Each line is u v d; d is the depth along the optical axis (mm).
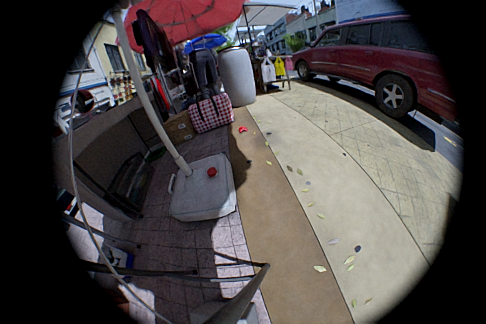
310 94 1785
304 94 1800
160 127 341
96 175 319
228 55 1101
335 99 1534
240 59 1172
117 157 614
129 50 112
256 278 136
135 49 844
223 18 1546
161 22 830
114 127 588
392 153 529
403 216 214
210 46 3437
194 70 1010
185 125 1079
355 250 246
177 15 932
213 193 494
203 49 927
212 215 467
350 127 890
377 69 798
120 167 595
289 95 1808
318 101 1476
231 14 1398
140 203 552
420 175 274
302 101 1513
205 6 995
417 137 516
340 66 1505
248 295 68
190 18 1214
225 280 164
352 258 226
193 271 265
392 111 866
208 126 1196
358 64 1090
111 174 497
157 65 856
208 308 120
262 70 1670
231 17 1546
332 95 1718
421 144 427
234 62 1173
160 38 631
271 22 1749
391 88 760
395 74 565
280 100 1634
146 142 1176
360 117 1018
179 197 487
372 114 1059
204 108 1059
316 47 1811
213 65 1157
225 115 1179
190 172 520
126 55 113
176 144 1171
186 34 1704
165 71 1169
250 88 1510
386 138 669
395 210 265
